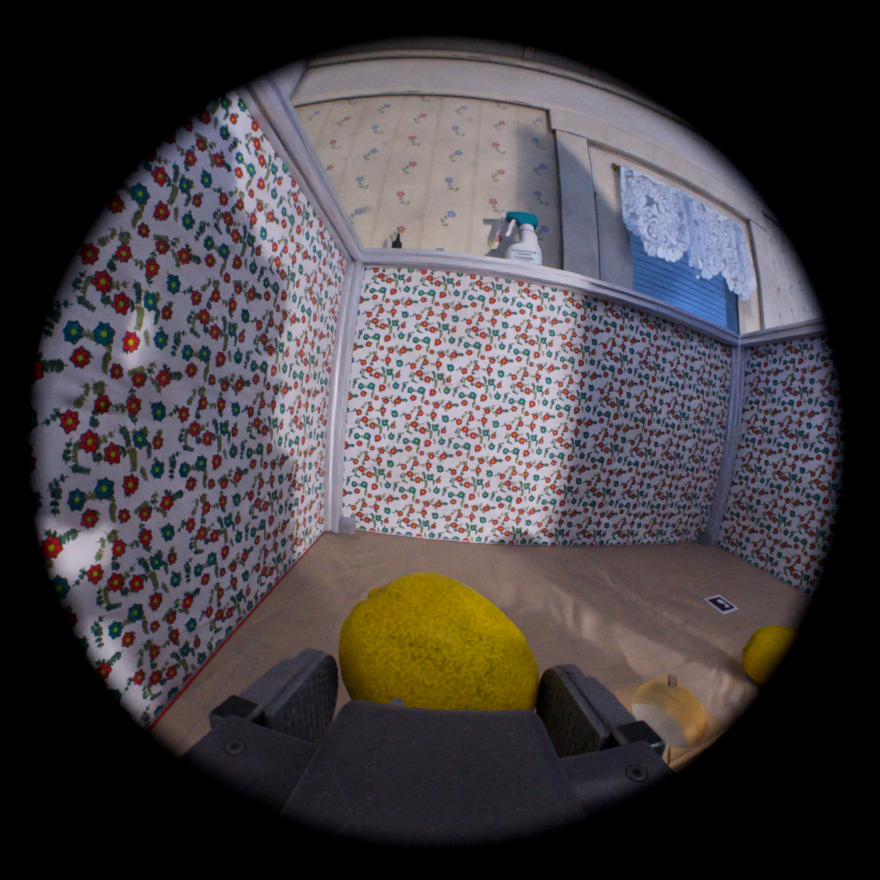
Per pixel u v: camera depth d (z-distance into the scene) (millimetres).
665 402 523
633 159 584
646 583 401
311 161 219
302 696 64
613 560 495
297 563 404
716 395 517
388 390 529
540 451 539
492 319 510
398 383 527
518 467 544
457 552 516
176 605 163
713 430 528
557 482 546
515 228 640
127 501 127
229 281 201
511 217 568
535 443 538
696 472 541
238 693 164
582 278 467
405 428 537
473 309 508
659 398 522
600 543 563
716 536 531
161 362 148
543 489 548
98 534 102
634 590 384
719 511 523
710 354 505
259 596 297
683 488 546
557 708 69
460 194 628
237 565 257
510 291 502
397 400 531
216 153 125
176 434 173
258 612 277
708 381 513
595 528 558
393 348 519
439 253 467
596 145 583
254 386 276
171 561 165
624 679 212
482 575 440
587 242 623
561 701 69
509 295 503
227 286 200
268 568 324
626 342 509
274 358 307
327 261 393
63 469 80
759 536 403
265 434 310
